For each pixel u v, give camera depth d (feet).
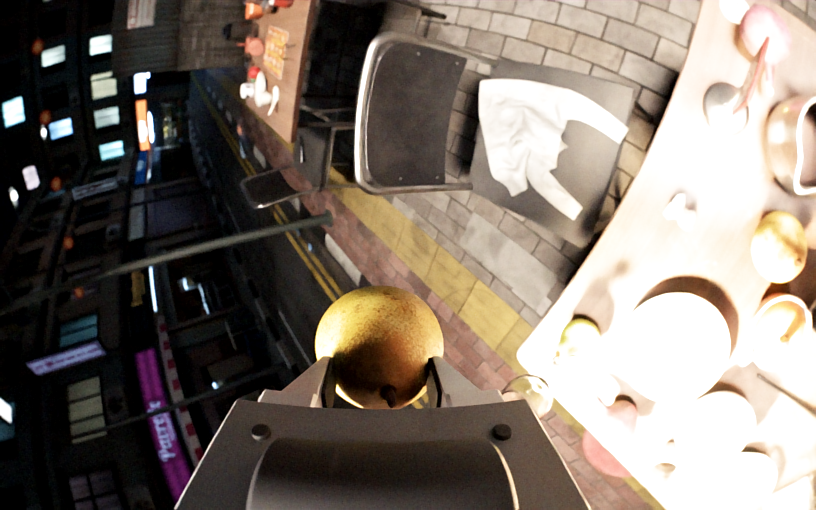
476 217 4.746
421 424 0.273
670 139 0.861
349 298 0.572
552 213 2.276
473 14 3.613
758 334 0.557
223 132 19.603
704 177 0.779
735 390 0.709
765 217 0.523
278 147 10.782
